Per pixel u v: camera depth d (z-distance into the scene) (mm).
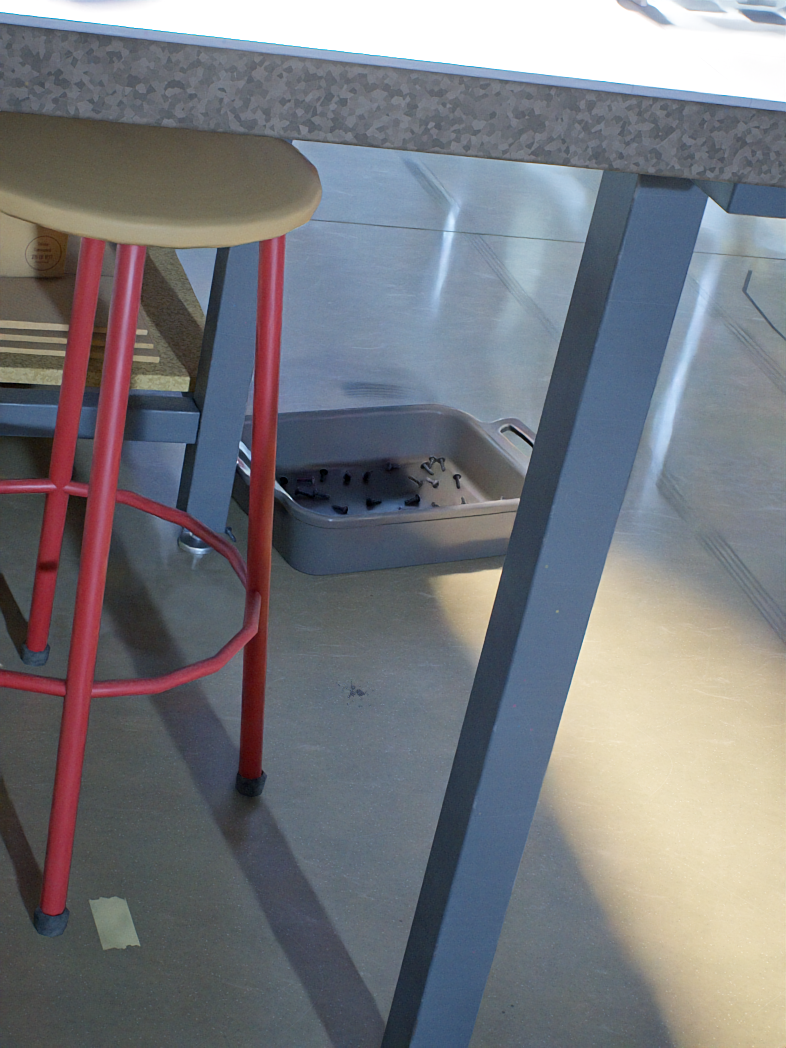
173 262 2441
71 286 2244
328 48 817
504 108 853
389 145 847
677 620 2304
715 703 2157
